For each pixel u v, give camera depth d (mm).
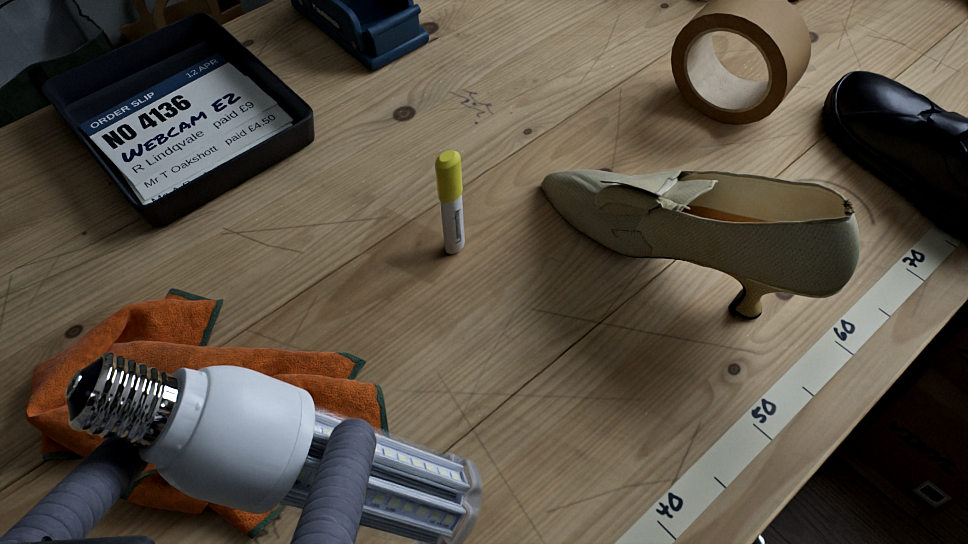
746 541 441
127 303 544
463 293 548
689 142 640
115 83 680
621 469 468
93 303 544
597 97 676
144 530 447
